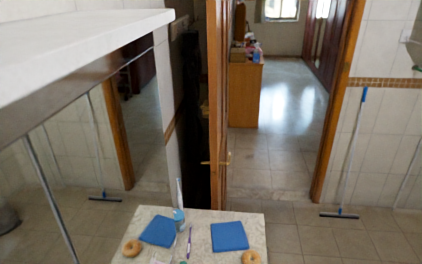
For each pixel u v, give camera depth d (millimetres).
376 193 2470
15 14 422
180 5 1494
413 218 2404
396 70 1926
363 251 2120
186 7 1648
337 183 2467
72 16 449
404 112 2069
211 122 1302
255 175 2998
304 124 4052
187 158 1804
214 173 1436
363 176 2397
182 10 1547
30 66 184
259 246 1209
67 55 223
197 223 1334
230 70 3582
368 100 2058
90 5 626
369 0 1737
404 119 2096
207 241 1239
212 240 1234
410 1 1711
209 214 1385
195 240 1245
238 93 3725
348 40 1869
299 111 4463
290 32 7367
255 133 3836
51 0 499
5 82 165
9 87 168
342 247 2157
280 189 2786
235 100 3781
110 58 309
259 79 3594
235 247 1198
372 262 2034
